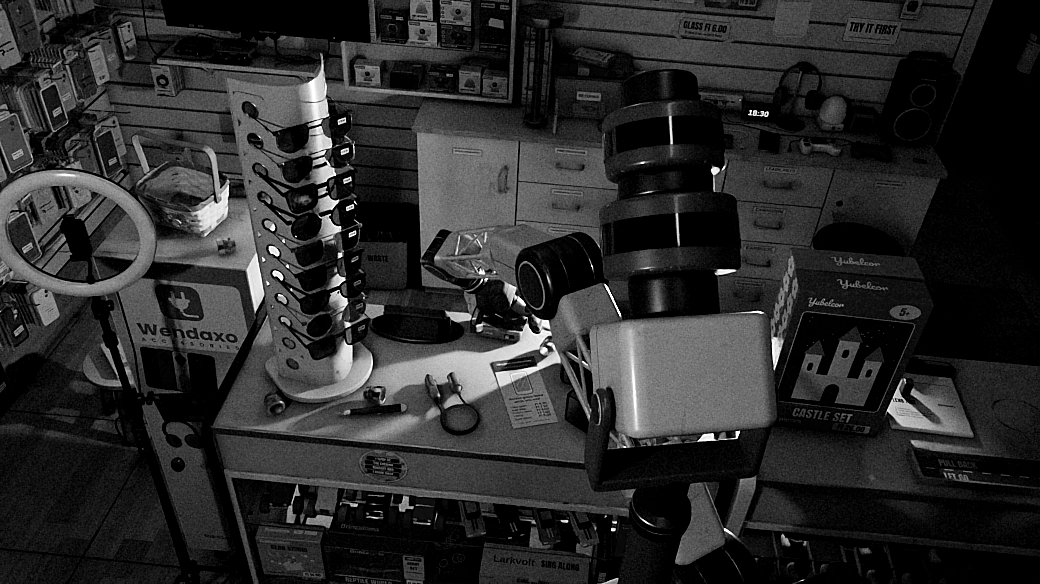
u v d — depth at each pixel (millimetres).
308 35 3207
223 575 2659
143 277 1974
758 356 687
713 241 692
